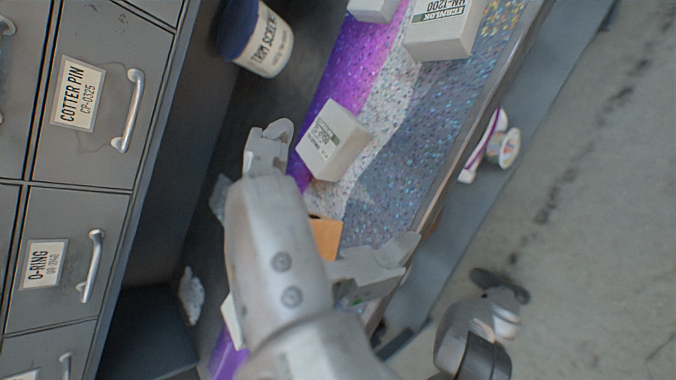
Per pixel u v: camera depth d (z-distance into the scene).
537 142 0.939
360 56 0.372
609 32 0.850
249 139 0.163
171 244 0.695
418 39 0.270
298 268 0.108
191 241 0.679
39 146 0.258
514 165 0.812
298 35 0.478
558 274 0.860
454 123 0.274
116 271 0.365
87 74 0.258
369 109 0.350
